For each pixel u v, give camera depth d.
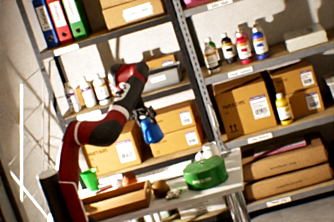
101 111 5.098
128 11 5.012
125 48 5.453
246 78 5.315
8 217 1.778
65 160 3.350
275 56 5.004
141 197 3.848
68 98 5.186
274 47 5.311
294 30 5.350
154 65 5.331
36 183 5.719
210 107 4.063
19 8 4.978
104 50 5.465
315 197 5.252
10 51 5.510
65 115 5.226
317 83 5.422
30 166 5.693
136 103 3.465
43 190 3.092
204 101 5.037
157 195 3.774
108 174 5.230
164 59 5.320
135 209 3.708
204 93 5.025
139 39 5.432
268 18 5.343
